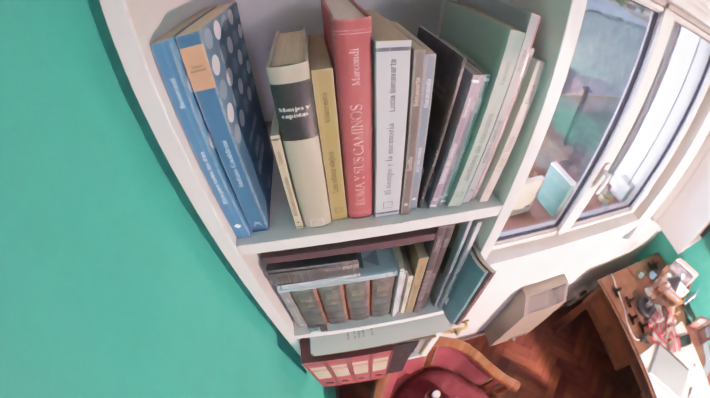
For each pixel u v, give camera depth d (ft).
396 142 0.890
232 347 1.185
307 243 1.115
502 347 6.036
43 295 0.336
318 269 1.360
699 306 3.376
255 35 1.318
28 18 0.282
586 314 6.230
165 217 0.853
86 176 0.506
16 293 0.274
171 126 0.673
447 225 1.278
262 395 1.390
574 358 5.502
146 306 0.663
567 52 0.666
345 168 0.957
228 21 0.801
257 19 1.261
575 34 0.623
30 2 0.273
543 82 0.769
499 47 0.713
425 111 0.839
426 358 4.464
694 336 3.111
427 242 1.423
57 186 0.413
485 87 0.800
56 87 0.401
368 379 2.702
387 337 1.920
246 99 0.992
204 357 0.912
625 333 3.718
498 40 0.711
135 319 0.602
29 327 0.283
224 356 1.078
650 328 3.577
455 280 1.634
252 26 1.281
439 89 0.893
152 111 0.630
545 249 3.668
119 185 0.631
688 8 1.088
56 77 0.397
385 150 0.906
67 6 0.385
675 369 2.831
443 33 1.023
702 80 2.003
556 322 6.244
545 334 6.080
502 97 0.807
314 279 1.423
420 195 1.125
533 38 0.683
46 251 0.365
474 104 0.832
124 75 0.655
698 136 2.460
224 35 0.760
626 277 4.426
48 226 0.379
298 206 1.056
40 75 0.350
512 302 4.832
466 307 1.635
